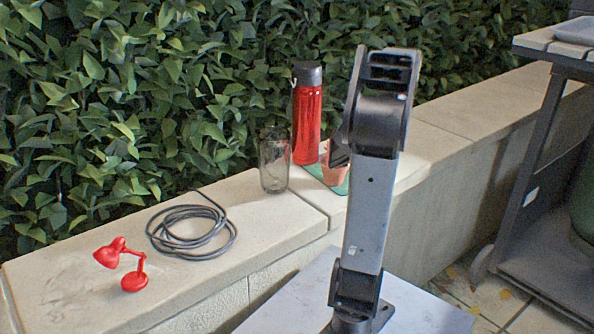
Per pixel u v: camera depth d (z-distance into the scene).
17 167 0.881
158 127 1.191
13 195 0.868
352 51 1.373
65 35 0.949
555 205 1.653
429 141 1.160
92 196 0.926
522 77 1.642
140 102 1.009
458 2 1.857
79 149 0.972
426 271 1.417
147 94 1.115
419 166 1.043
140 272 0.696
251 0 1.210
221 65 1.106
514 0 1.771
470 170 1.300
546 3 2.224
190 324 0.780
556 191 1.571
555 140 1.728
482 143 1.200
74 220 0.938
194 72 1.066
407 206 1.133
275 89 1.255
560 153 1.853
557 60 0.806
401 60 0.676
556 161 1.405
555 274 1.333
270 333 0.716
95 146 1.015
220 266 0.741
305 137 0.988
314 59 1.458
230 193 0.935
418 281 1.409
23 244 0.905
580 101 1.727
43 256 0.756
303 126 0.974
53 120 0.982
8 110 0.939
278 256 0.813
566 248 1.439
